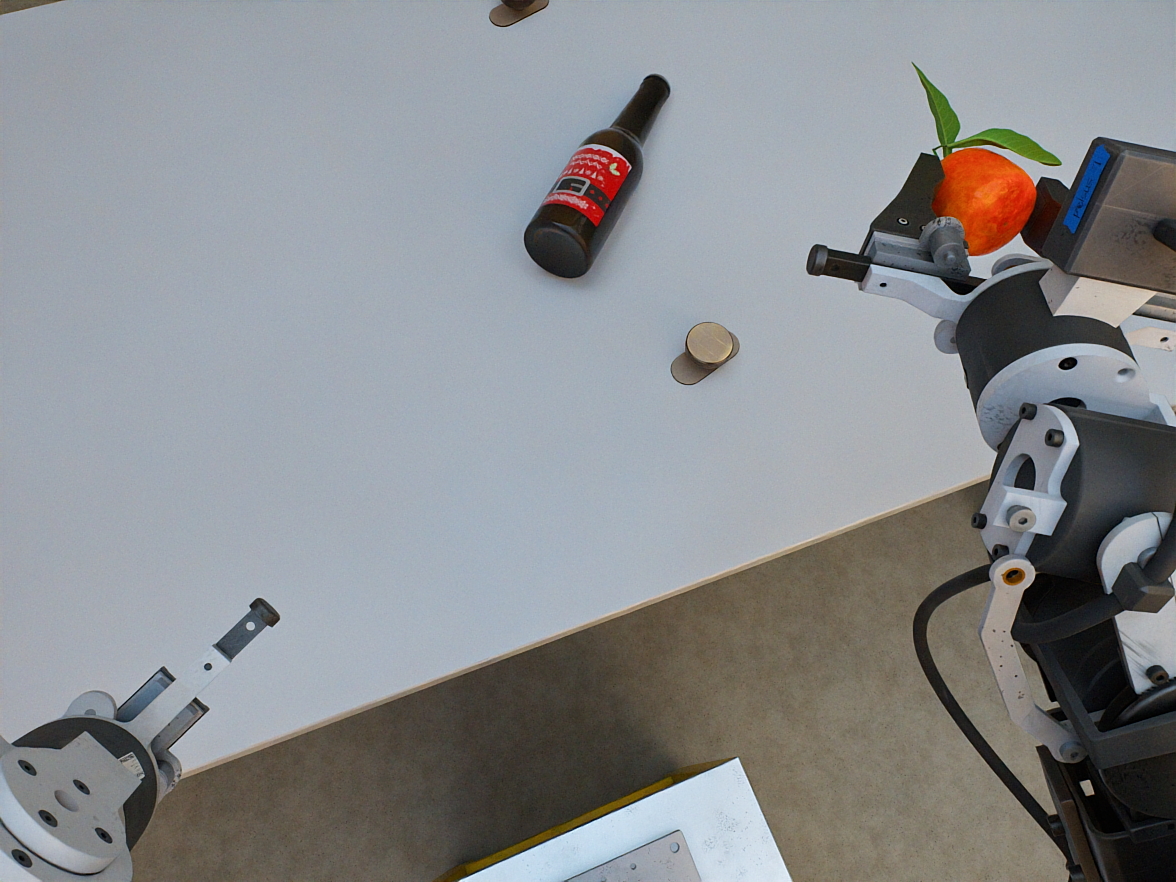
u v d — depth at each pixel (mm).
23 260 729
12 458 661
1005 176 394
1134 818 304
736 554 644
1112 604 259
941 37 848
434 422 680
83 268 727
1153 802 291
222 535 641
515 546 643
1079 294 301
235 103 798
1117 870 323
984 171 398
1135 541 252
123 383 687
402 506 653
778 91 818
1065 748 300
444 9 849
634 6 856
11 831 209
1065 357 296
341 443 671
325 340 706
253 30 833
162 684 336
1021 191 397
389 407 684
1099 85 829
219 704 595
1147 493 259
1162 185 274
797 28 849
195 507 649
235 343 703
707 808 840
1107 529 260
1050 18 861
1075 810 334
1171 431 274
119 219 747
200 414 678
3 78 804
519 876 814
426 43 831
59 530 640
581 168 697
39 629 612
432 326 713
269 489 656
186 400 682
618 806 1148
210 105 797
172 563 632
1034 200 406
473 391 691
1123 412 311
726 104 810
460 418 681
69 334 703
